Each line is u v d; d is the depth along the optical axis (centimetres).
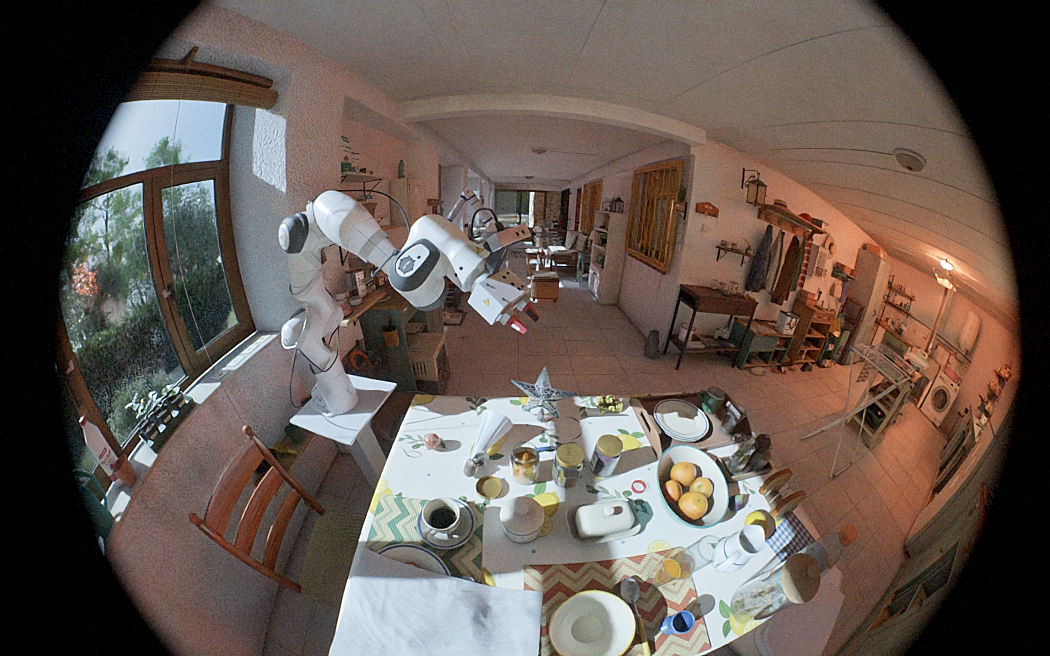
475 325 323.6
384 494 55.4
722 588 34.5
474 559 44.7
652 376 243.5
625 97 135.9
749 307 224.6
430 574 38.5
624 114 155.8
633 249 339.7
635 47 72.4
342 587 47.7
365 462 96.0
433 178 256.9
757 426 177.8
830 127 59.5
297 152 67.4
